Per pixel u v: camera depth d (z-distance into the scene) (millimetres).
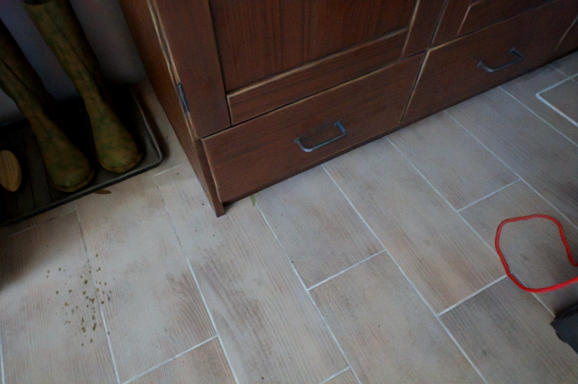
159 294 752
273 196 869
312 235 808
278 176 790
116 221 854
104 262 798
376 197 853
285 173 794
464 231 794
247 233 818
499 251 757
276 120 647
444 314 701
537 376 636
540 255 755
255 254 790
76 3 891
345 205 845
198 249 803
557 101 989
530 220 800
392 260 766
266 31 506
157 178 916
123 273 781
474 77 852
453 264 754
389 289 733
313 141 750
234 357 678
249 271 769
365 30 590
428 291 727
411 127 966
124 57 1048
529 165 880
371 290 734
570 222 793
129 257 801
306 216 835
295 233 812
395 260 766
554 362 646
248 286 751
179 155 954
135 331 714
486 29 729
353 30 578
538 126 945
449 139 937
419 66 720
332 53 595
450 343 672
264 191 878
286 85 591
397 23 611
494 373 642
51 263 803
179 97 539
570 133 927
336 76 630
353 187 871
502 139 928
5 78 779
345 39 585
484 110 985
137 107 1034
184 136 732
